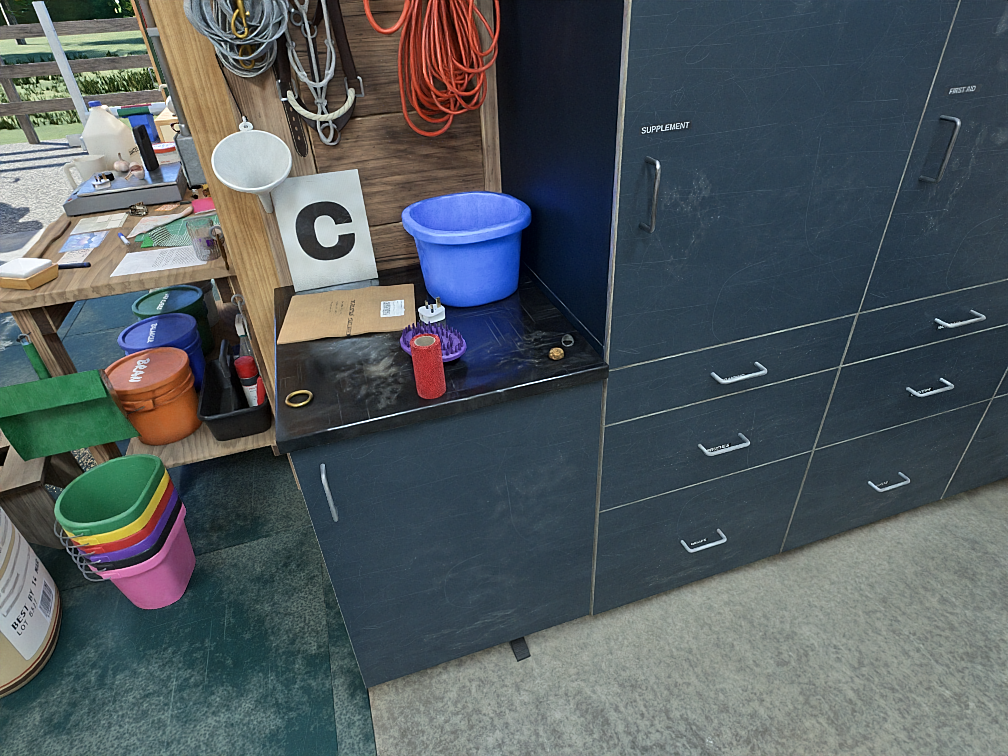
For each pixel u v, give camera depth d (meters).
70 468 2.091
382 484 1.066
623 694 1.438
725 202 0.974
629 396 1.136
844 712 1.379
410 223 1.211
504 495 1.180
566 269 1.169
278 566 1.808
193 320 2.154
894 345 1.310
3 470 1.782
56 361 1.605
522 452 1.133
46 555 1.888
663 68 0.825
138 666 1.558
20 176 6.140
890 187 1.068
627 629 1.579
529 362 1.085
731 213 0.989
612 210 0.935
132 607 1.711
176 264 1.593
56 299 1.493
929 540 1.773
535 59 1.096
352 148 1.312
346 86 1.225
